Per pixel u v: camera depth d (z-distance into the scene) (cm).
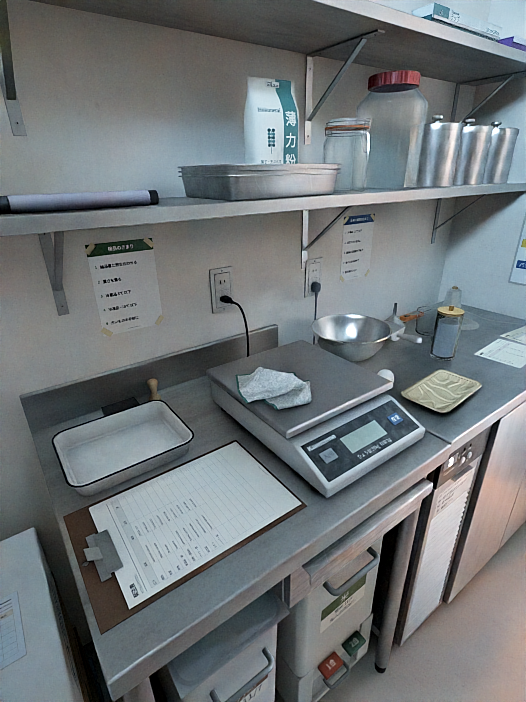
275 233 110.1
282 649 94.9
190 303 101.6
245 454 78.0
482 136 116.1
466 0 123.7
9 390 83.0
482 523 116.6
